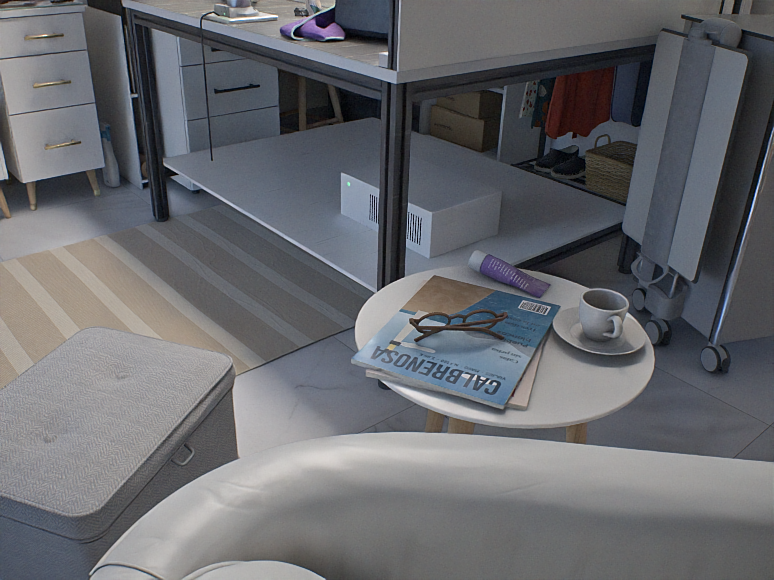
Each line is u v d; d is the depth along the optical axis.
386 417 1.767
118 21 2.749
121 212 2.840
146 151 2.635
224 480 0.608
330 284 2.351
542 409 0.899
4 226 2.693
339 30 1.762
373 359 0.962
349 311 2.202
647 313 2.255
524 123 3.270
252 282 2.349
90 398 1.178
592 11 1.790
